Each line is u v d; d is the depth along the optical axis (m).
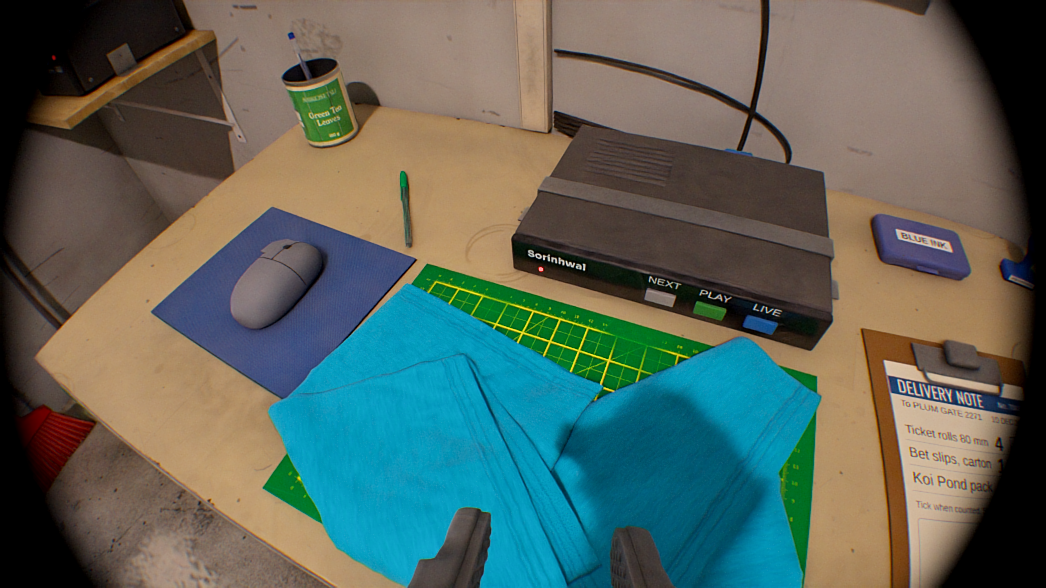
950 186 0.440
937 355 0.340
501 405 0.335
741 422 0.313
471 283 0.430
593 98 0.556
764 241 0.384
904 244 0.413
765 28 0.411
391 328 0.393
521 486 0.279
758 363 0.341
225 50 0.746
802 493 0.286
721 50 0.455
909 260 0.403
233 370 0.383
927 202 0.465
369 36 0.617
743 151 0.525
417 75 0.635
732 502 0.278
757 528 0.270
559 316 0.397
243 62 0.751
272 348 0.393
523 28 0.505
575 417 0.314
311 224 0.504
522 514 0.270
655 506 0.280
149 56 0.668
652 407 0.318
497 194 0.524
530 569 0.253
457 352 0.373
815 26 0.400
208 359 0.392
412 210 0.514
